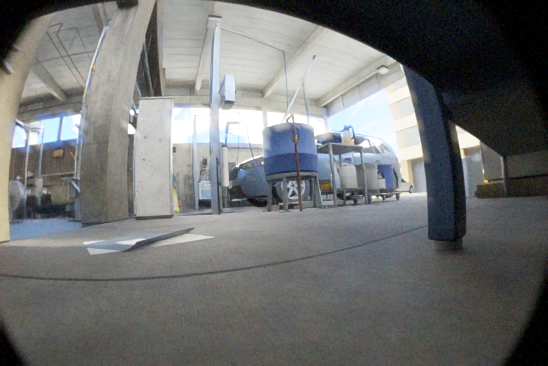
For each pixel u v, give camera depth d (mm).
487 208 487
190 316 132
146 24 2010
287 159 1695
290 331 111
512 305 63
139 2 1433
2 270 141
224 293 176
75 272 200
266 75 8047
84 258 276
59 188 6072
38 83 4590
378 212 892
